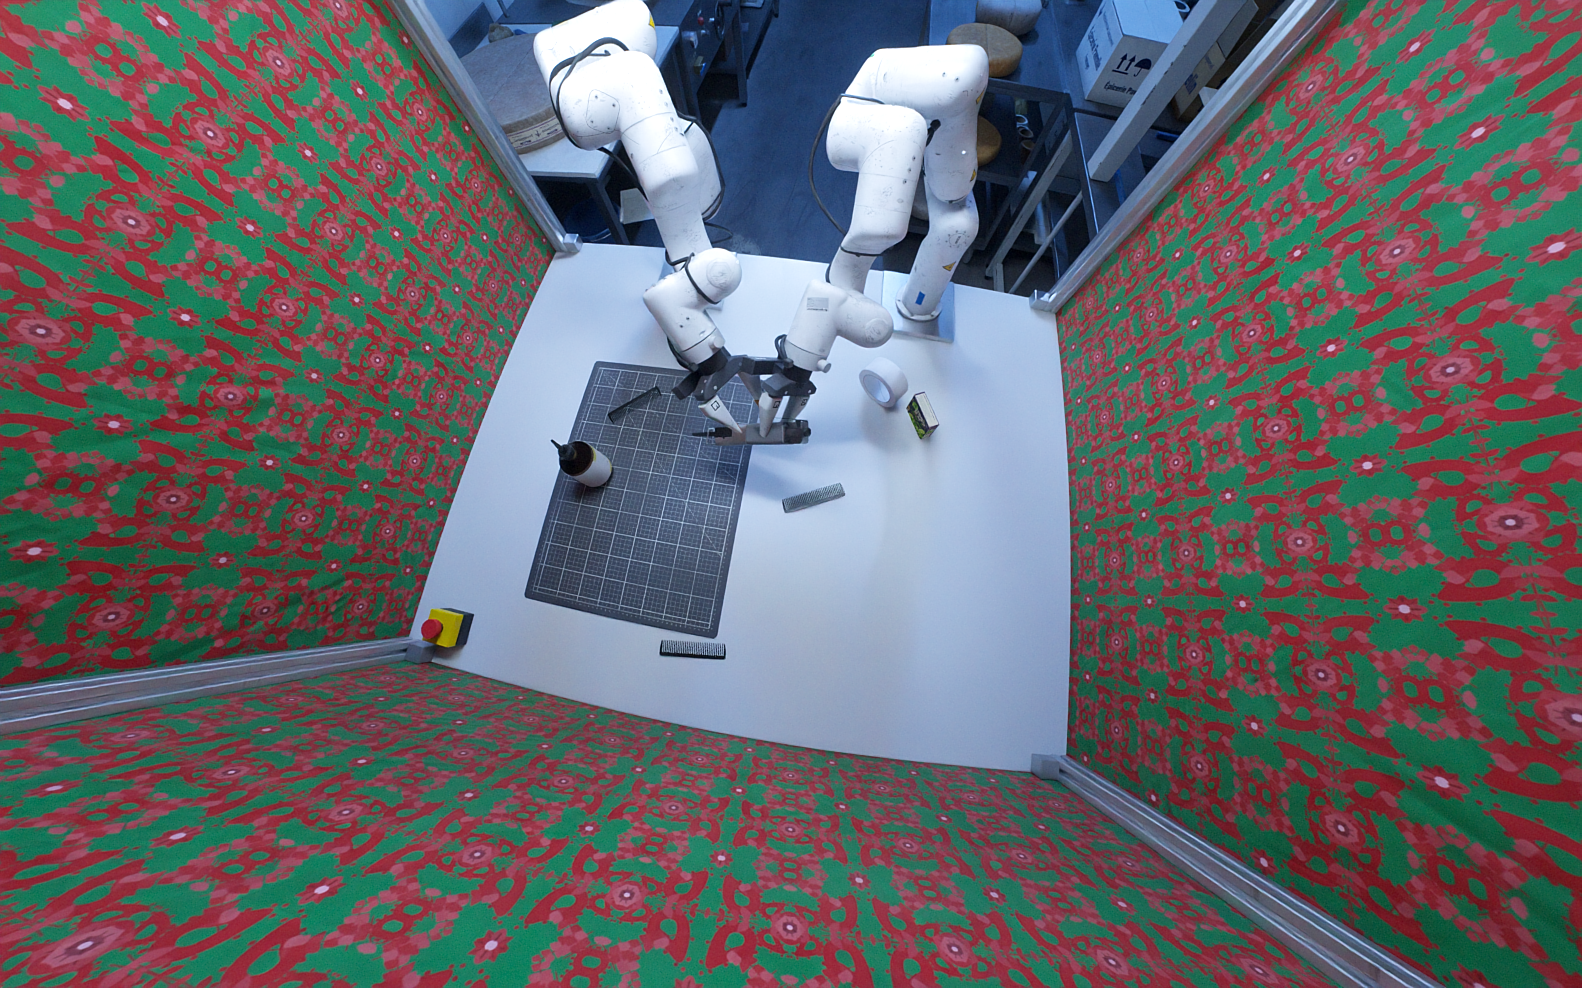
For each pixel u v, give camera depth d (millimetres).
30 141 288
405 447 738
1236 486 497
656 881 341
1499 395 273
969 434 928
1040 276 2138
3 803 240
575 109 427
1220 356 542
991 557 848
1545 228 255
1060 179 2087
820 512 876
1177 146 606
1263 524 455
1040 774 693
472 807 384
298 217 500
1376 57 365
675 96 1693
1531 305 260
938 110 489
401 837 320
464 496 880
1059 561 844
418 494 782
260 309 479
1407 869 279
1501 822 240
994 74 1277
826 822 489
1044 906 365
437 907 264
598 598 817
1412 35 336
